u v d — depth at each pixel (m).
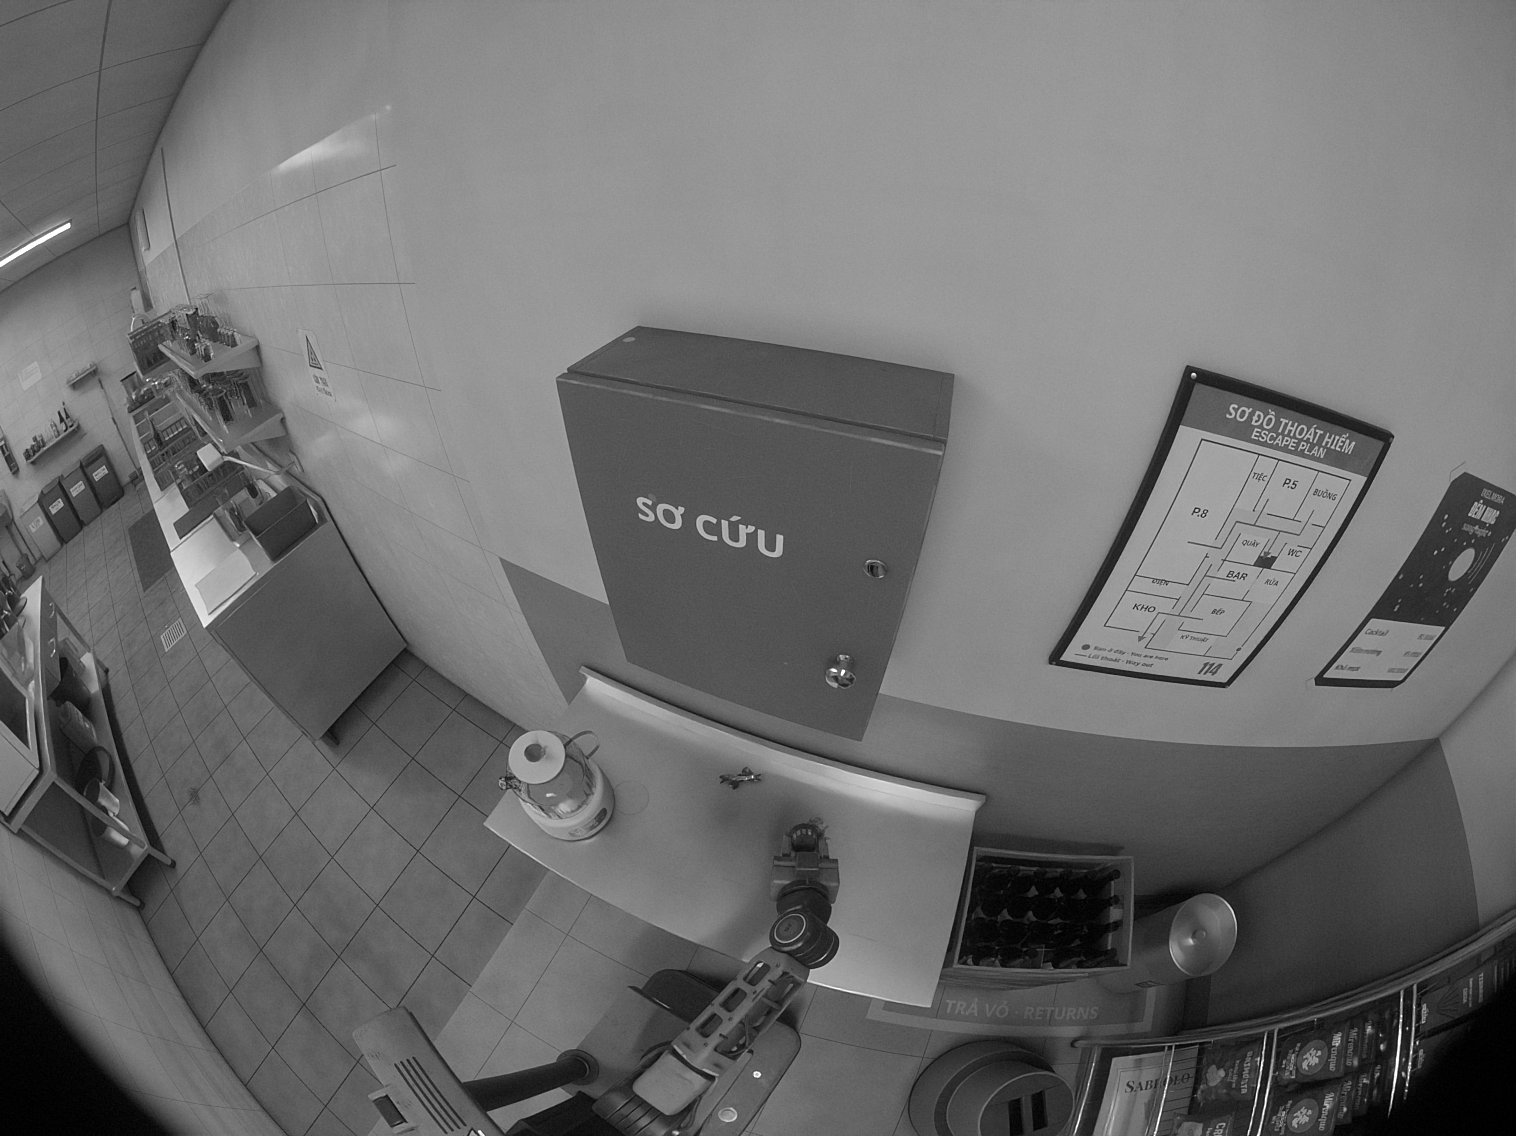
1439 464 0.257
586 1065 0.455
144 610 1.667
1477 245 0.145
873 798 0.901
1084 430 0.457
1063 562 0.537
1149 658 0.543
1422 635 0.323
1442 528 0.271
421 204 0.618
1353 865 0.395
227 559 1.238
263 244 0.884
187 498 1.490
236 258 1.005
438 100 0.520
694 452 0.450
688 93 0.432
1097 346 0.415
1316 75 0.197
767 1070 0.643
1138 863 0.863
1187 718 0.577
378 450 1.042
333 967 0.695
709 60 0.408
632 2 0.394
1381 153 0.190
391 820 1.294
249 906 0.715
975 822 0.931
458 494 0.959
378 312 0.782
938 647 0.675
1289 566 0.404
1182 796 0.673
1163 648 0.527
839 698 0.564
